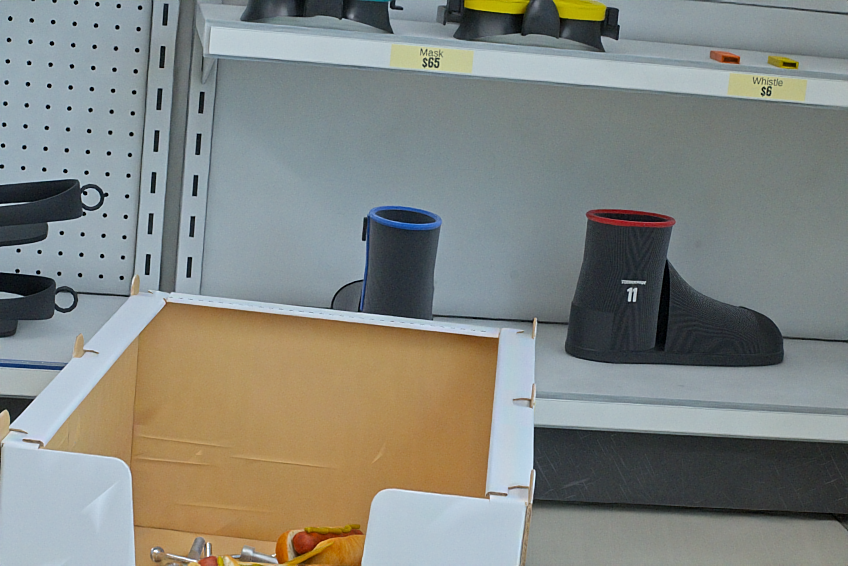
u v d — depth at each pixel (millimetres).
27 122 2407
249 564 1835
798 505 2316
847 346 2593
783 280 2588
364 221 2240
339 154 2469
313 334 2028
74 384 1665
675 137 2525
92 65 2403
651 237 2361
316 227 2486
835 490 2319
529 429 1671
